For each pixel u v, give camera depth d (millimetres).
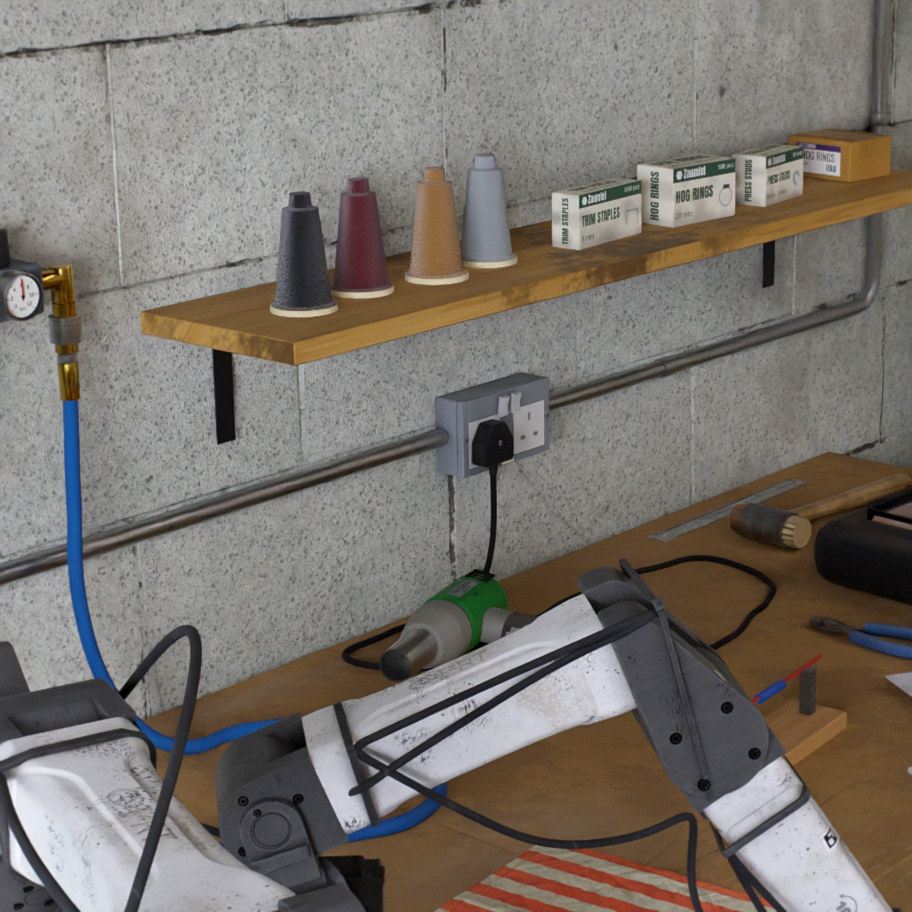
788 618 2420
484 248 2272
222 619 2261
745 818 1288
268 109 2186
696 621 2417
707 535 2701
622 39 2580
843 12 2910
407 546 2454
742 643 2351
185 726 838
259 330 2016
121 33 2037
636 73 2611
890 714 2160
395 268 2278
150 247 2105
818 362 3012
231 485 2240
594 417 2664
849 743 2096
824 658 2305
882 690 2219
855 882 1317
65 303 1973
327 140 2254
